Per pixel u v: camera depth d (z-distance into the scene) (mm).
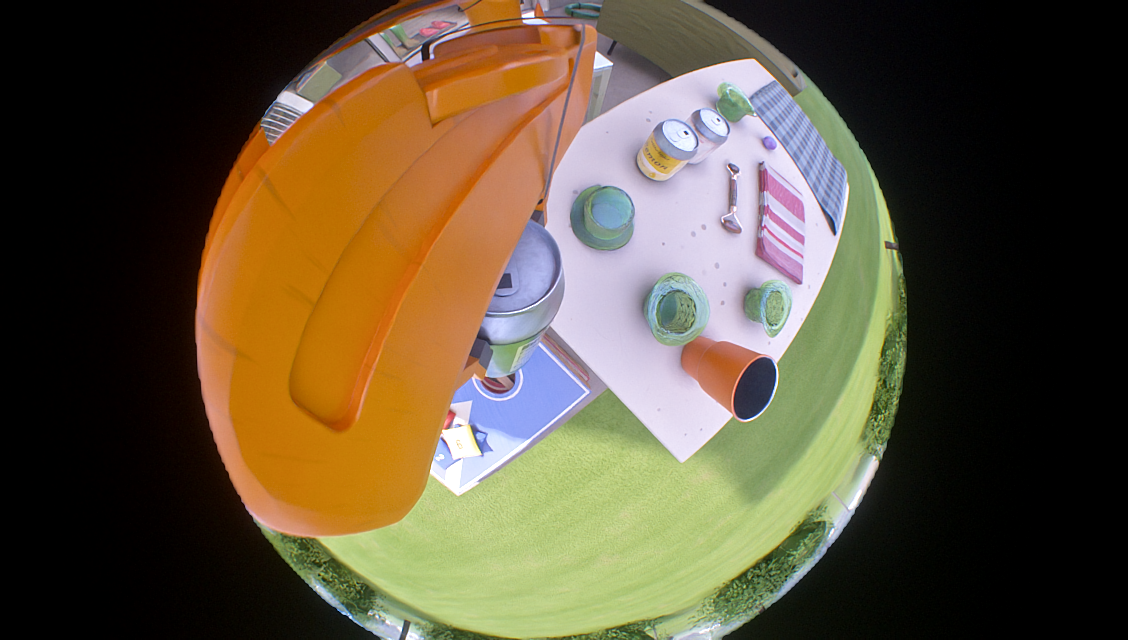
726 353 290
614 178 372
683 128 247
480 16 189
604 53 908
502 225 69
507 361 153
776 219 359
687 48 494
